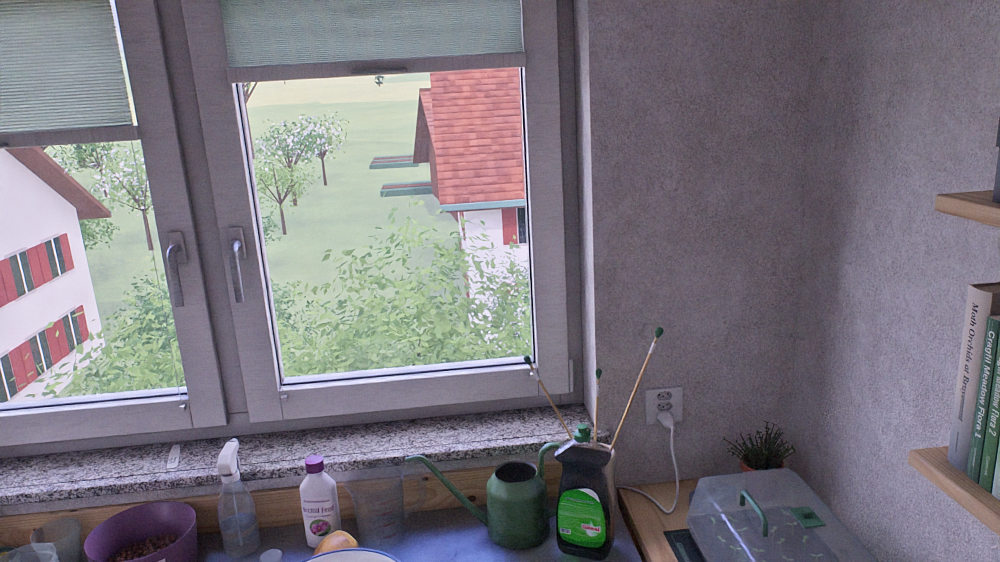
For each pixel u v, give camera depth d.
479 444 1.580
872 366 1.325
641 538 1.469
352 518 1.592
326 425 1.695
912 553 1.251
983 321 0.799
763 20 1.419
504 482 1.442
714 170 1.489
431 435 1.632
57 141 1.435
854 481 1.416
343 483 1.570
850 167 1.344
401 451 1.569
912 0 1.138
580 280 1.665
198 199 1.532
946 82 1.078
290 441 1.641
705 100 1.449
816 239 1.486
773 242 1.543
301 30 1.437
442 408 1.714
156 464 1.573
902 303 1.223
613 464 1.515
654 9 1.393
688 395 1.619
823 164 1.436
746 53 1.433
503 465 1.512
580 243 1.636
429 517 1.578
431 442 1.600
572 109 1.561
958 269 1.084
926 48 1.115
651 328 1.567
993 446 0.796
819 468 1.549
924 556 1.219
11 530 1.517
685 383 1.610
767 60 1.441
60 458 1.623
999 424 0.785
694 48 1.420
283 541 1.524
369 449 1.585
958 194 0.808
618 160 1.463
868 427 1.353
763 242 1.541
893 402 1.271
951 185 1.085
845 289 1.393
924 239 1.155
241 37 1.429
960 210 0.782
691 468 1.669
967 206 0.771
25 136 1.426
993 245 1.012
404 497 1.590
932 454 0.890
